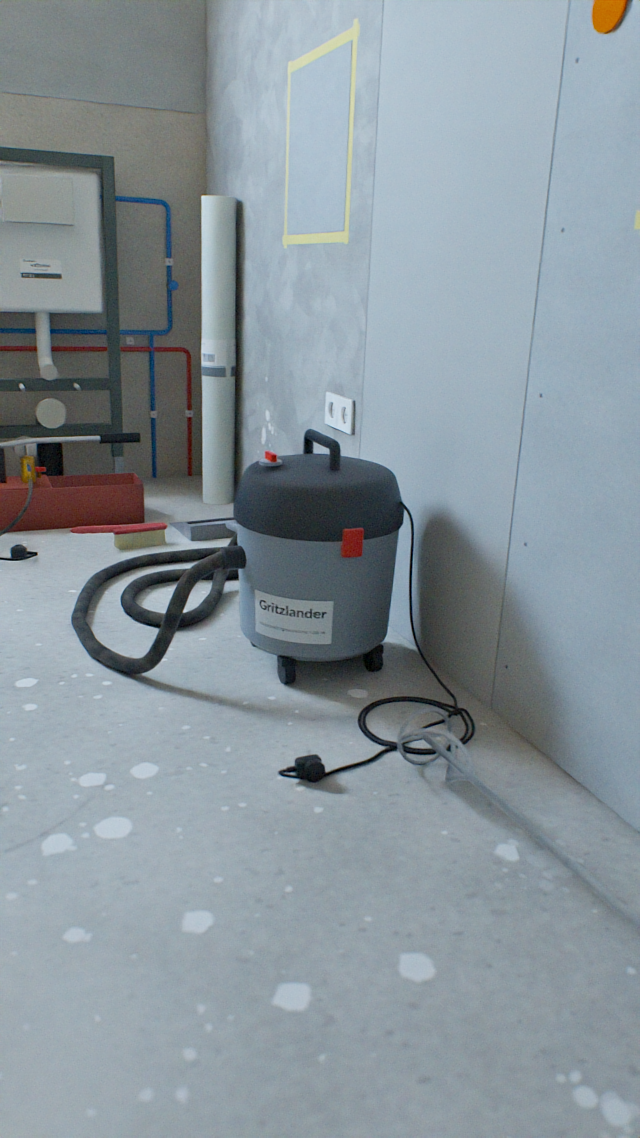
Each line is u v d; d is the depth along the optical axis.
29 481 2.617
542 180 1.383
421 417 1.814
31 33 2.811
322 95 2.130
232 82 2.772
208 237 2.779
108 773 1.409
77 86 2.905
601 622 1.343
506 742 1.553
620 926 1.118
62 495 2.666
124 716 1.590
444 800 1.373
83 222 2.906
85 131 2.959
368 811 1.337
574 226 1.323
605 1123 0.854
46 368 2.932
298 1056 0.914
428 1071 0.902
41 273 2.905
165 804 1.334
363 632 1.714
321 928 1.094
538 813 1.349
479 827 1.308
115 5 2.875
